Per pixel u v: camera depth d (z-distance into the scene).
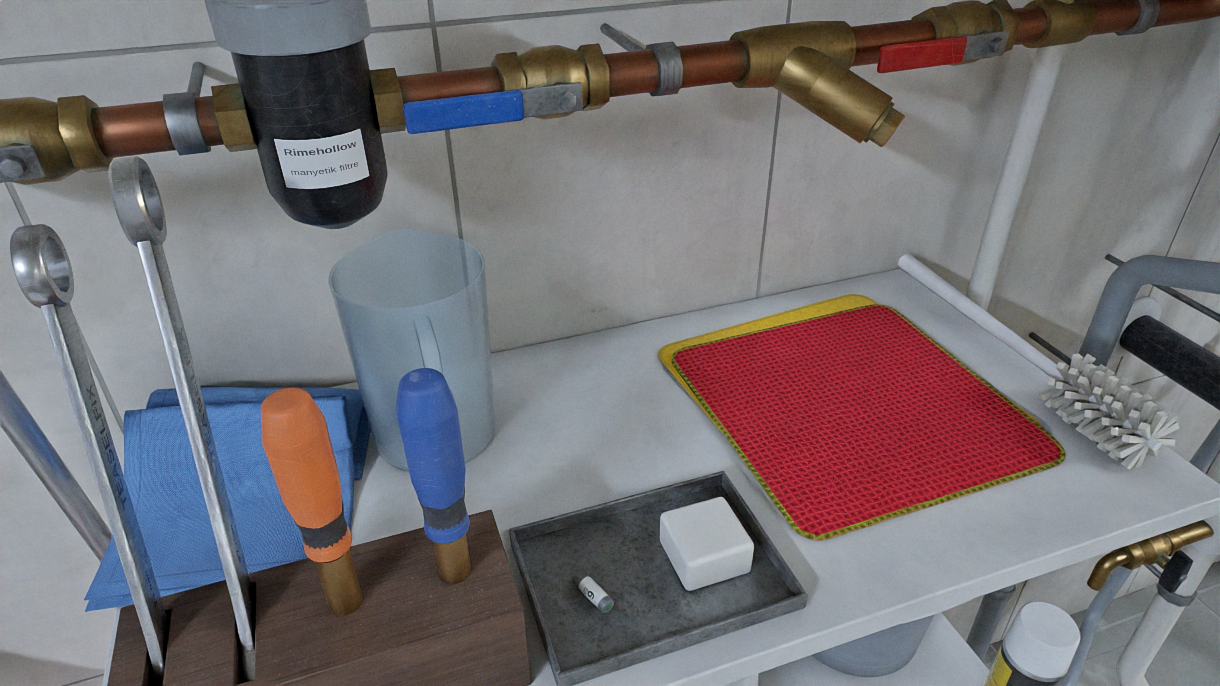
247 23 0.426
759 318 0.825
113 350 0.654
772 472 0.635
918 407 0.699
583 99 0.530
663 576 0.555
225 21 0.429
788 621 0.529
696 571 0.533
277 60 0.441
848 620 0.529
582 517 0.591
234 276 0.655
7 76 0.533
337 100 0.463
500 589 0.464
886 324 0.806
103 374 0.662
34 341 0.630
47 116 0.438
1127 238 1.021
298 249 0.662
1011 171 0.798
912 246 0.900
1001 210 0.821
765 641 0.517
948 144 0.839
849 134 0.573
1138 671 1.102
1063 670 0.767
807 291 0.867
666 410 0.706
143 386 0.679
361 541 0.587
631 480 0.636
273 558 0.572
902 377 0.735
